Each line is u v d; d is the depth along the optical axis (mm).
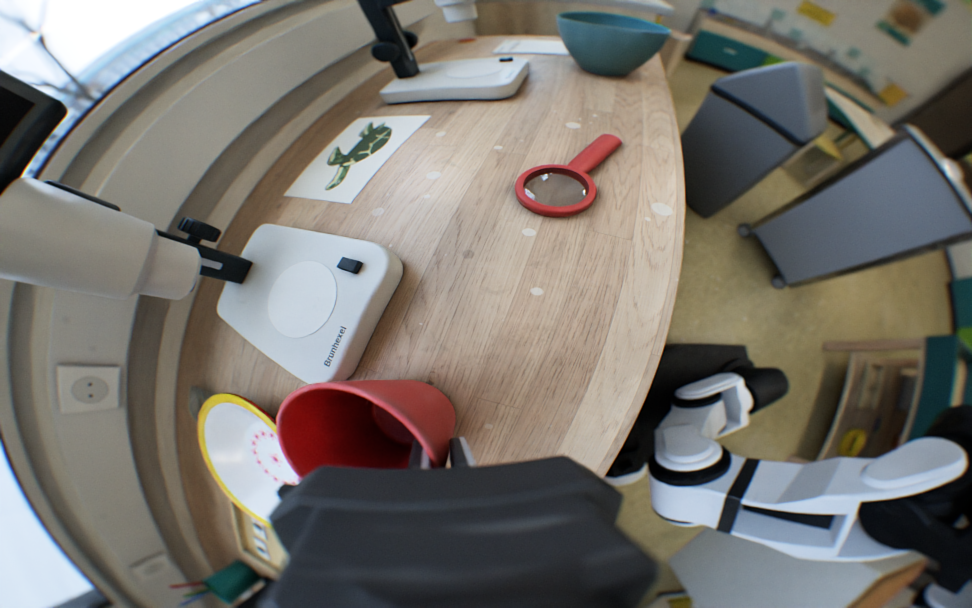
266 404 218
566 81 279
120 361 142
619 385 185
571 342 198
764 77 251
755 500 144
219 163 232
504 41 348
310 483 52
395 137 278
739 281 852
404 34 196
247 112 194
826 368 675
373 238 243
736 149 538
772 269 835
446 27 405
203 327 258
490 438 187
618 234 212
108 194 92
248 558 158
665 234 207
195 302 272
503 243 223
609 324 197
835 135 906
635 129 240
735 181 643
